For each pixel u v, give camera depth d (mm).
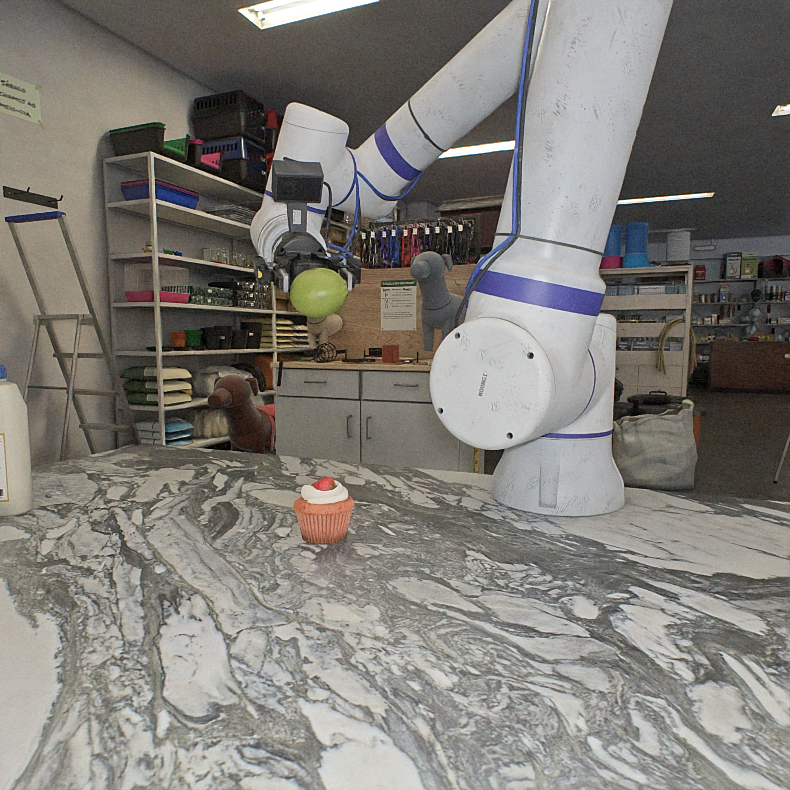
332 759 347
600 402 827
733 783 329
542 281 643
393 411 2710
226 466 1127
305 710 392
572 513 811
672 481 3691
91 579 603
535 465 838
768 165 6718
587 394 757
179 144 3902
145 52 4060
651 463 3679
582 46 605
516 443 667
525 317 654
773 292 11198
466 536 733
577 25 606
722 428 6291
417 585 589
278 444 2979
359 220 986
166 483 996
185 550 684
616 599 558
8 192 3229
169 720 382
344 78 4462
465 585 589
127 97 3936
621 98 614
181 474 1061
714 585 591
